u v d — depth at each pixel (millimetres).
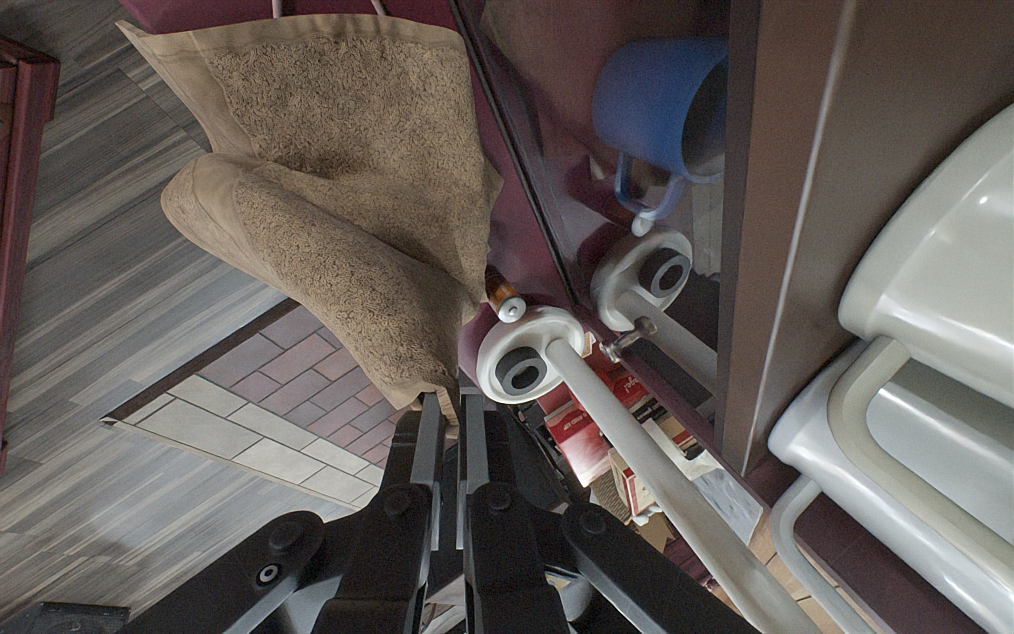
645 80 234
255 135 205
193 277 907
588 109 287
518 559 64
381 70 208
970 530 104
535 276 362
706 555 236
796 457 193
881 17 65
